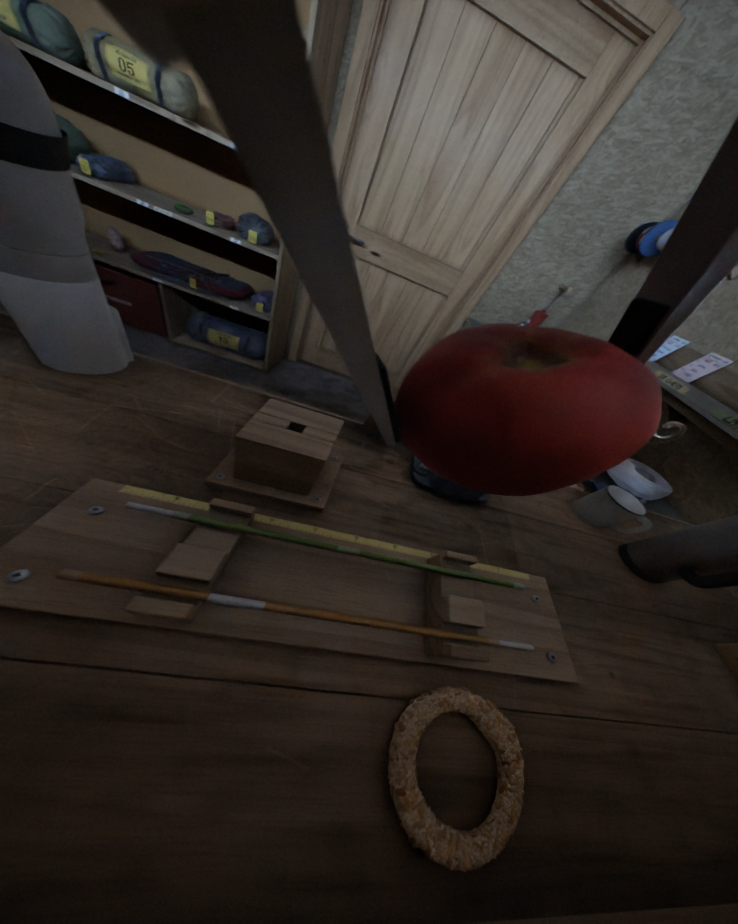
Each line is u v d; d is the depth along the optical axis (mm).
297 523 329
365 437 508
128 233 1658
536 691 298
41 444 305
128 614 223
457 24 1059
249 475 330
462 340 70
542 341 69
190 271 1584
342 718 232
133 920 148
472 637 266
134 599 197
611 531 565
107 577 206
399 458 499
